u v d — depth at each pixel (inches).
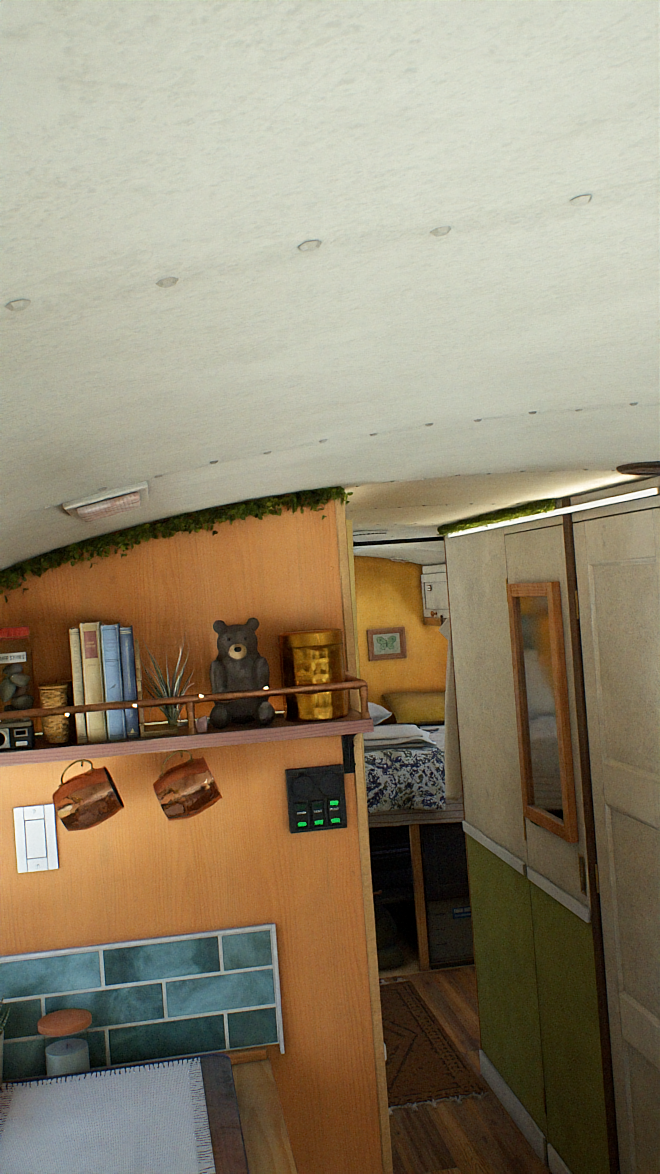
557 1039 122.05
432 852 194.97
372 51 12.34
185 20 10.67
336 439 50.80
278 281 21.24
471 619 143.61
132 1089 69.80
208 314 22.53
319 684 73.81
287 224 17.84
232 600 79.27
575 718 109.98
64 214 14.91
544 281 26.19
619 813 102.58
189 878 78.47
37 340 20.97
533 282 26.08
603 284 27.63
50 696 71.89
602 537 101.12
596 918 108.23
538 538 116.80
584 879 110.54
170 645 78.51
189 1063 72.93
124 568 78.07
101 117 12.28
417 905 195.11
